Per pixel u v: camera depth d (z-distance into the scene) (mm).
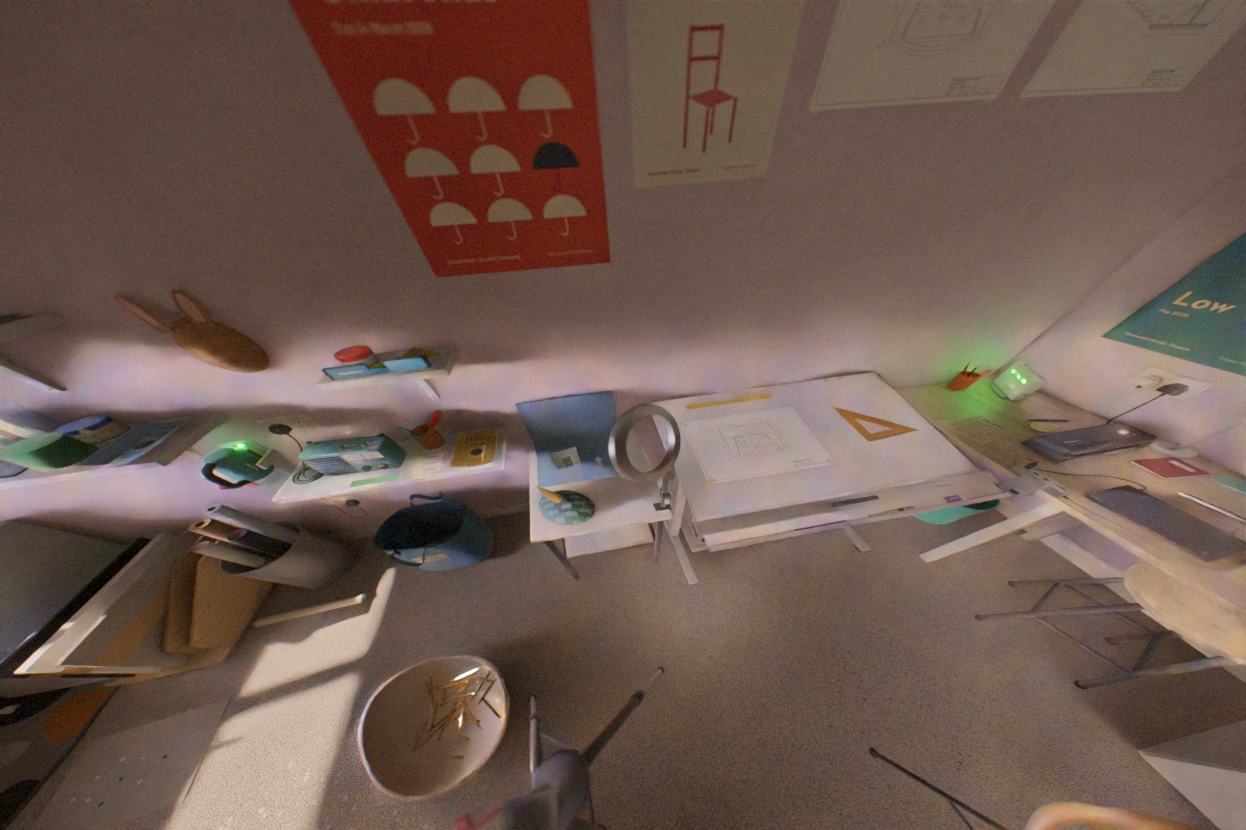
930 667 1178
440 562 1438
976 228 923
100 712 1209
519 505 1781
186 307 720
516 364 1026
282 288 742
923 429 1121
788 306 1028
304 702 1199
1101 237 1023
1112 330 1188
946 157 762
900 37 588
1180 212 999
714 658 1236
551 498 1026
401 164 607
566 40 524
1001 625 1269
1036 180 843
